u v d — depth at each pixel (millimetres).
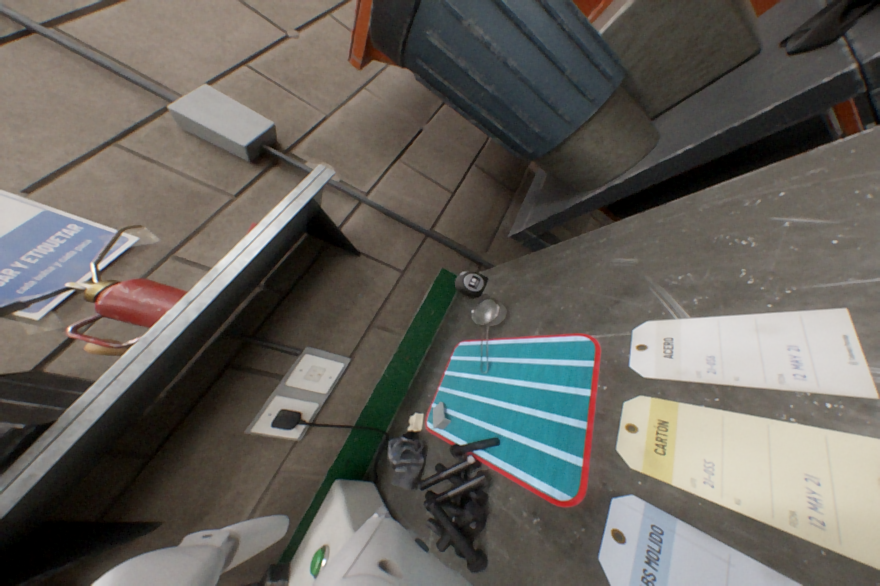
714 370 196
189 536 80
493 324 450
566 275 394
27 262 379
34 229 388
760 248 219
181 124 483
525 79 307
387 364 584
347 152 651
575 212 480
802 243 200
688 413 194
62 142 421
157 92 469
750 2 349
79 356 387
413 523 347
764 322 190
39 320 380
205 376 449
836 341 160
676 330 232
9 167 390
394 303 636
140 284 331
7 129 396
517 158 968
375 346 595
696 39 324
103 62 440
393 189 693
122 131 459
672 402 205
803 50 273
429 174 760
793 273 194
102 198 431
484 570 243
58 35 420
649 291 275
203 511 418
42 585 340
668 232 298
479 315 491
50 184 406
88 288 315
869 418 137
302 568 349
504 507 263
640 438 208
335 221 605
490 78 315
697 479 171
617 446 217
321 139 626
